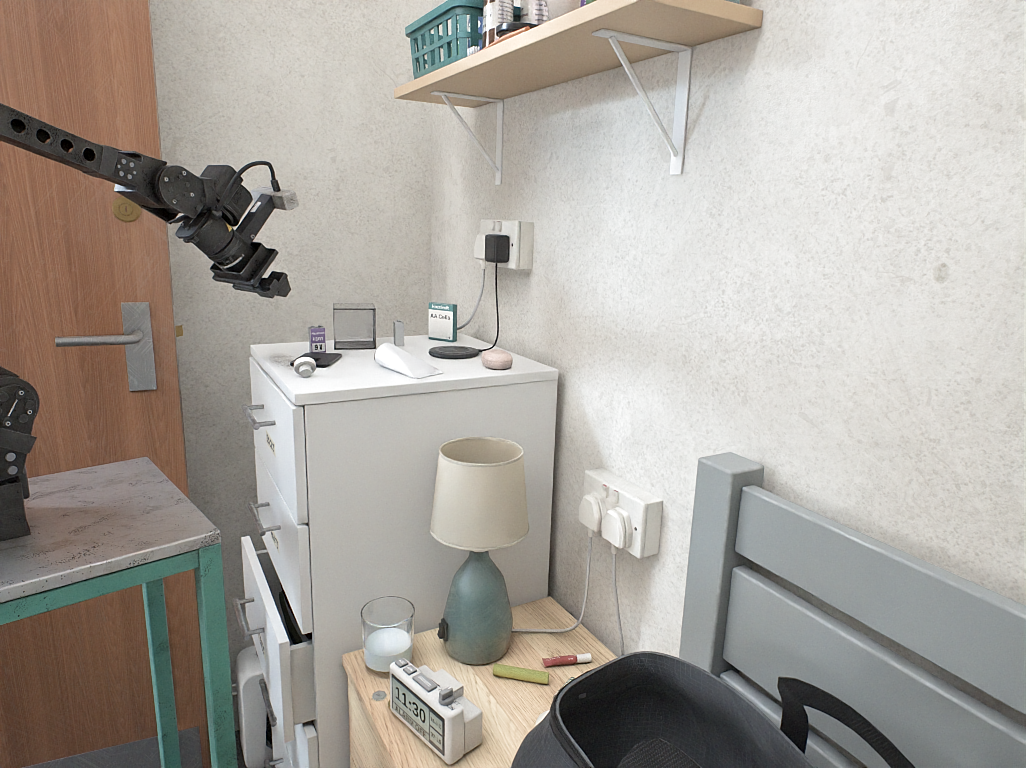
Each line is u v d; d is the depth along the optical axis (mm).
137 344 1215
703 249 862
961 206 591
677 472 939
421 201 1600
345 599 1047
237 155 1389
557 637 1114
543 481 1187
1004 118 556
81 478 961
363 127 1499
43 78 1081
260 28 1360
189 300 1402
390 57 1496
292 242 1478
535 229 1212
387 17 1475
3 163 1085
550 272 1181
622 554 1066
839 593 666
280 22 1375
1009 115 553
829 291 711
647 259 957
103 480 956
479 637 1020
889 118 640
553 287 1177
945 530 626
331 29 1425
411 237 1607
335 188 1498
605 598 1117
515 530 987
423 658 1049
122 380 1222
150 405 1249
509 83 1117
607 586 1109
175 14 1286
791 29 724
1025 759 531
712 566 792
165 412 1262
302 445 964
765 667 756
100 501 888
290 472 998
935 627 585
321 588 1024
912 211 628
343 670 1072
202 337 1430
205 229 982
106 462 1241
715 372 862
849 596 656
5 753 1281
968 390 599
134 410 1240
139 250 1187
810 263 728
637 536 969
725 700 649
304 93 1426
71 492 913
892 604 618
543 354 1224
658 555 990
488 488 956
